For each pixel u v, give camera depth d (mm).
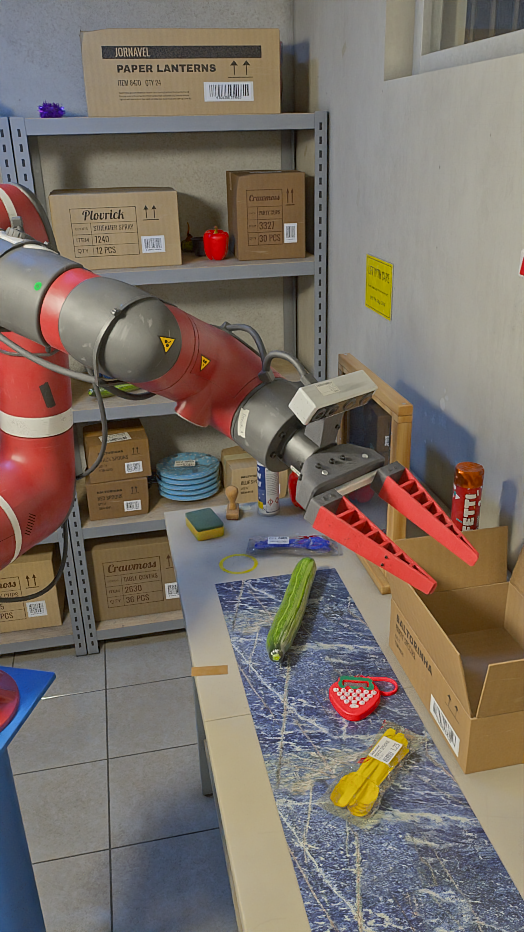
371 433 1587
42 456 1114
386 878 931
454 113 1478
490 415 1464
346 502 679
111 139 2548
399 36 1781
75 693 2609
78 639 2765
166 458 2853
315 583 1547
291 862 957
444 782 1067
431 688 1173
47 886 1936
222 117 2182
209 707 1220
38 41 2395
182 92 2169
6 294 727
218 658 1334
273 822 1013
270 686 1261
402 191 1770
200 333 721
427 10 1726
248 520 1810
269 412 726
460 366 1569
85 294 687
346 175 2154
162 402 2483
